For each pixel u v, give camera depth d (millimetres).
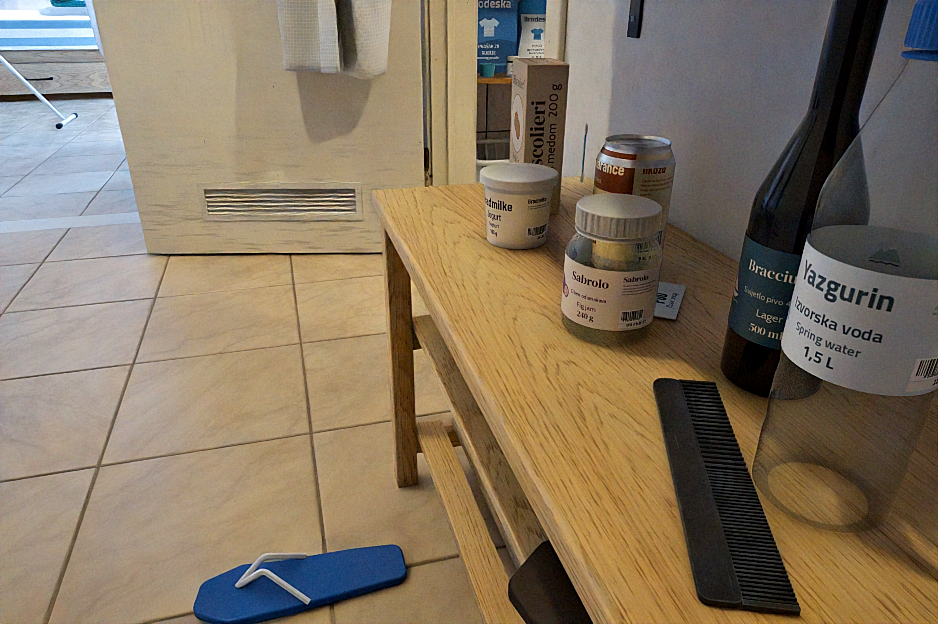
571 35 917
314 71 1606
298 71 1597
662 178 538
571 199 799
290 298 1628
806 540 303
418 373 1313
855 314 262
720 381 426
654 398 408
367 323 1509
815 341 279
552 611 463
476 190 833
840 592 277
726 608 269
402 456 983
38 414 1177
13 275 1746
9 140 3296
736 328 408
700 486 329
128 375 1303
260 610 792
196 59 1653
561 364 445
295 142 1751
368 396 1237
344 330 1477
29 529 927
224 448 1094
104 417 1170
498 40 2097
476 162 2031
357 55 1525
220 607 795
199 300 1614
